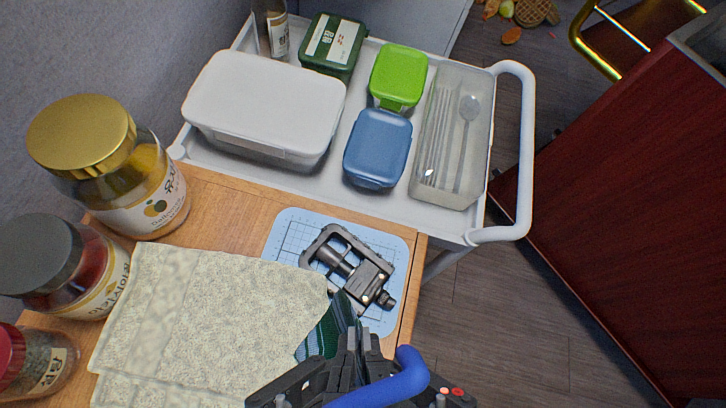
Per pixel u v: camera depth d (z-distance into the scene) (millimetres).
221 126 494
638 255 924
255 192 457
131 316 366
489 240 509
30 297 277
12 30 291
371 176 523
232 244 425
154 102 507
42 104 338
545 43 1898
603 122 834
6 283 268
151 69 480
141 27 439
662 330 970
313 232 441
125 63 430
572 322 1261
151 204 353
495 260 1327
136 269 368
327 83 552
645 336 1028
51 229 289
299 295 384
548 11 1812
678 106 694
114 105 305
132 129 304
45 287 275
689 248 807
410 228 461
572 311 1278
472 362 1163
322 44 593
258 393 187
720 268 770
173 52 517
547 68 1814
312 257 406
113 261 334
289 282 387
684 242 810
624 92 765
